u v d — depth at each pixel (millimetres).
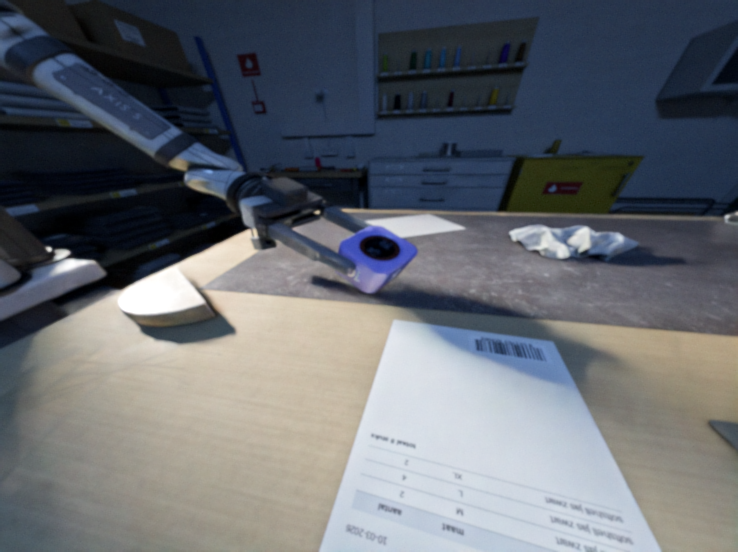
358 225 281
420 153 1784
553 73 1542
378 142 1972
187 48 1789
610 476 139
